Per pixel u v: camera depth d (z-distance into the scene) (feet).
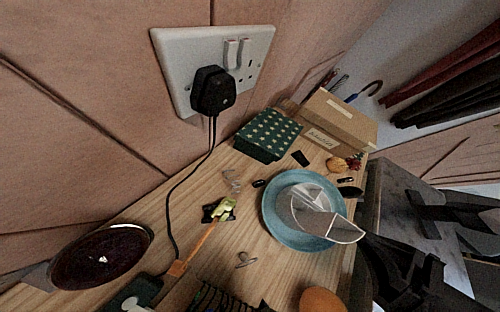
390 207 1.371
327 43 1.304
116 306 0.547
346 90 3.966
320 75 2.488
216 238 0.827
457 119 3.418
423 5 2.379
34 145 0.263
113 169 0.470
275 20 0.502
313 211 0.902
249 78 0.630
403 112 3.604
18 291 0.528
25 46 0.180
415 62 2.953
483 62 2.583
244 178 1.071
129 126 0.390
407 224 1.342
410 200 1.520
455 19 2.356
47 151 0.286
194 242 0.782
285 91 1.545
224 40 0.365
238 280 0.772
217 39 0.349
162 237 0.744
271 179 1.153
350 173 1.550
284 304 0.794
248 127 0.987
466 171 4.417
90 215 0.577
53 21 0.181
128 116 0.364
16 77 0.194
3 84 0.188
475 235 2.368
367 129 1.399
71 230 0.563
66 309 0.545
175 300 0.618
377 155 5.273
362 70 3.446
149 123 0.436
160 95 0.388
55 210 0.420
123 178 0.551
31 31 0.175
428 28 2.543
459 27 2.400
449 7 2.292
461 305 0.472
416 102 3.358
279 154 0.971
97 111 0.301
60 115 0.258
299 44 0.833
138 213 0.756
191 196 0.885
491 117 3.096
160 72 0.338
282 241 0.876
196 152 0.940
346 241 0.704
